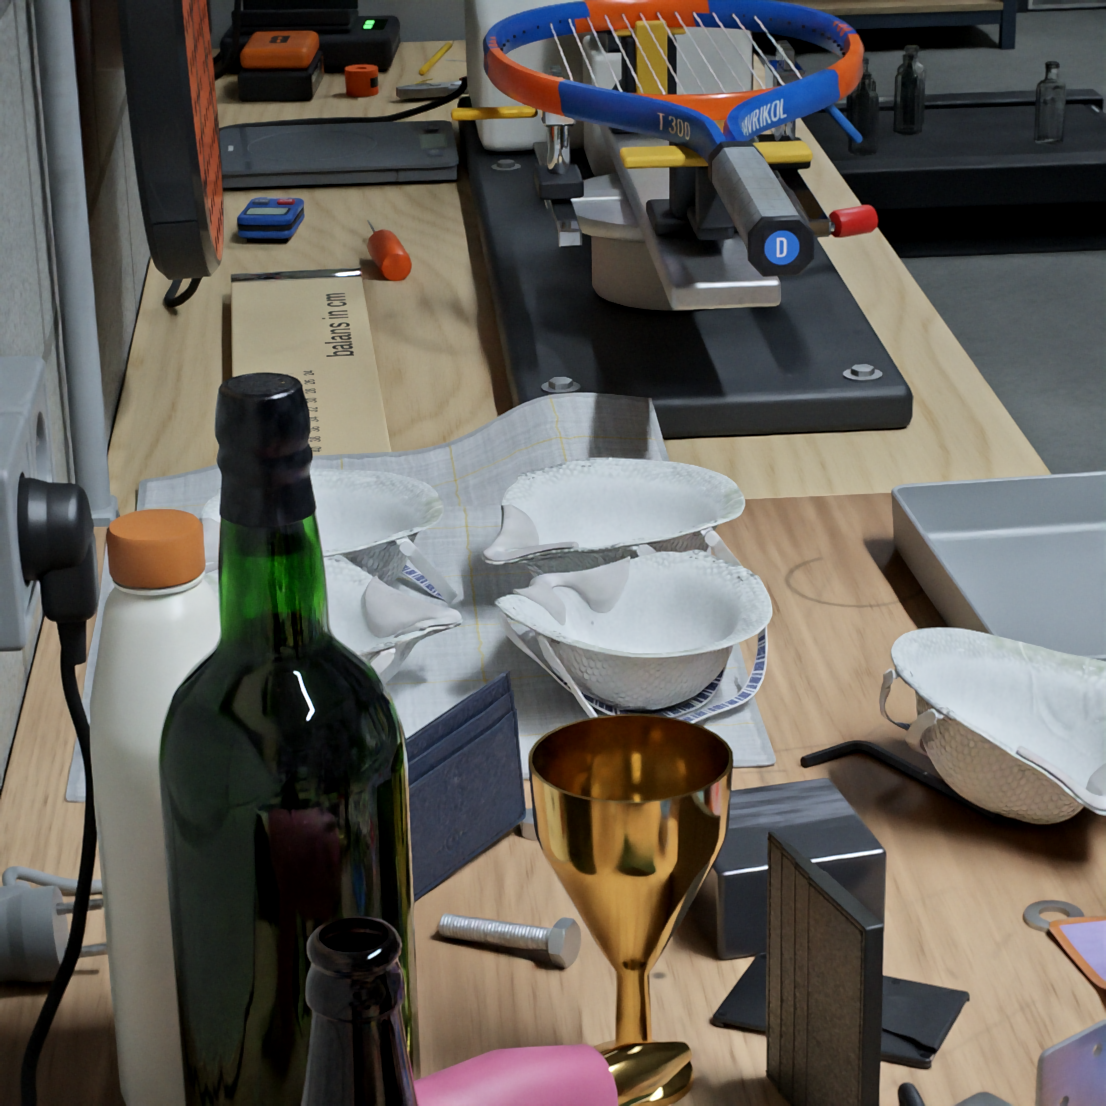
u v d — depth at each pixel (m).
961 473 1.766
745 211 1.553
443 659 1.382
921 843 1.195
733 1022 1.056
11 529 0.968
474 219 2.371
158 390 1.955
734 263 1.794
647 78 2.142
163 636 0.948
